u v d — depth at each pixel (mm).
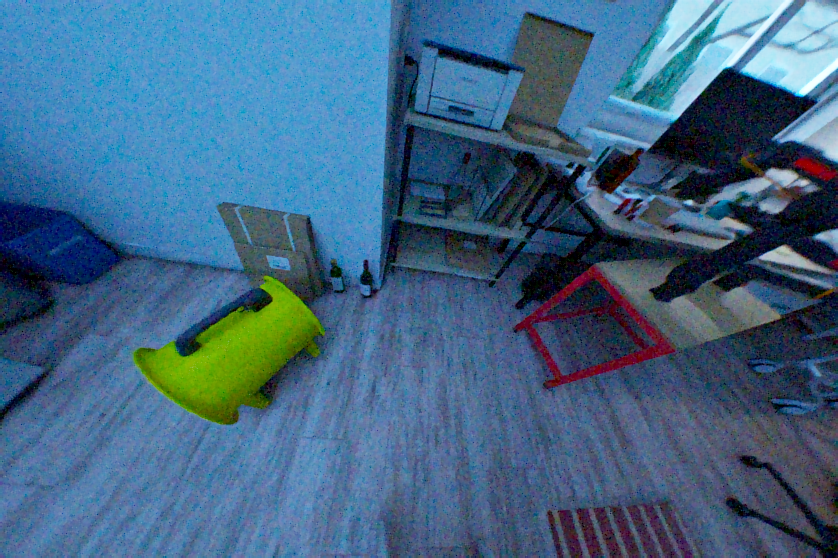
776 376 1435
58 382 765
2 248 789
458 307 1333
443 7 829
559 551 716
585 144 1174
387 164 834
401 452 823
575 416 1027
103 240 1074
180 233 1026
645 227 876
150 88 582
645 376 1247
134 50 522
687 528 812
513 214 1153
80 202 904
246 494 680
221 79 562
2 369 657
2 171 800
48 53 529
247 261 999
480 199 1192
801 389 1398
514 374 1113
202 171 770
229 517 642
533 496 805
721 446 1052
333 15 467
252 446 757
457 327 1238
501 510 764
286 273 1045
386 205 1047
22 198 900
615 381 1191
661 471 934
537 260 1810
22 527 555
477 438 898
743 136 934
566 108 1062
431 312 1273
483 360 1133
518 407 1009
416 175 1373
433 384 1009
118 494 628
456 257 1468
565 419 1010
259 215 857
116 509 609
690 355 1420
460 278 1503
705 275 633
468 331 1233
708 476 951
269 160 729
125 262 1122
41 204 922
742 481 961
